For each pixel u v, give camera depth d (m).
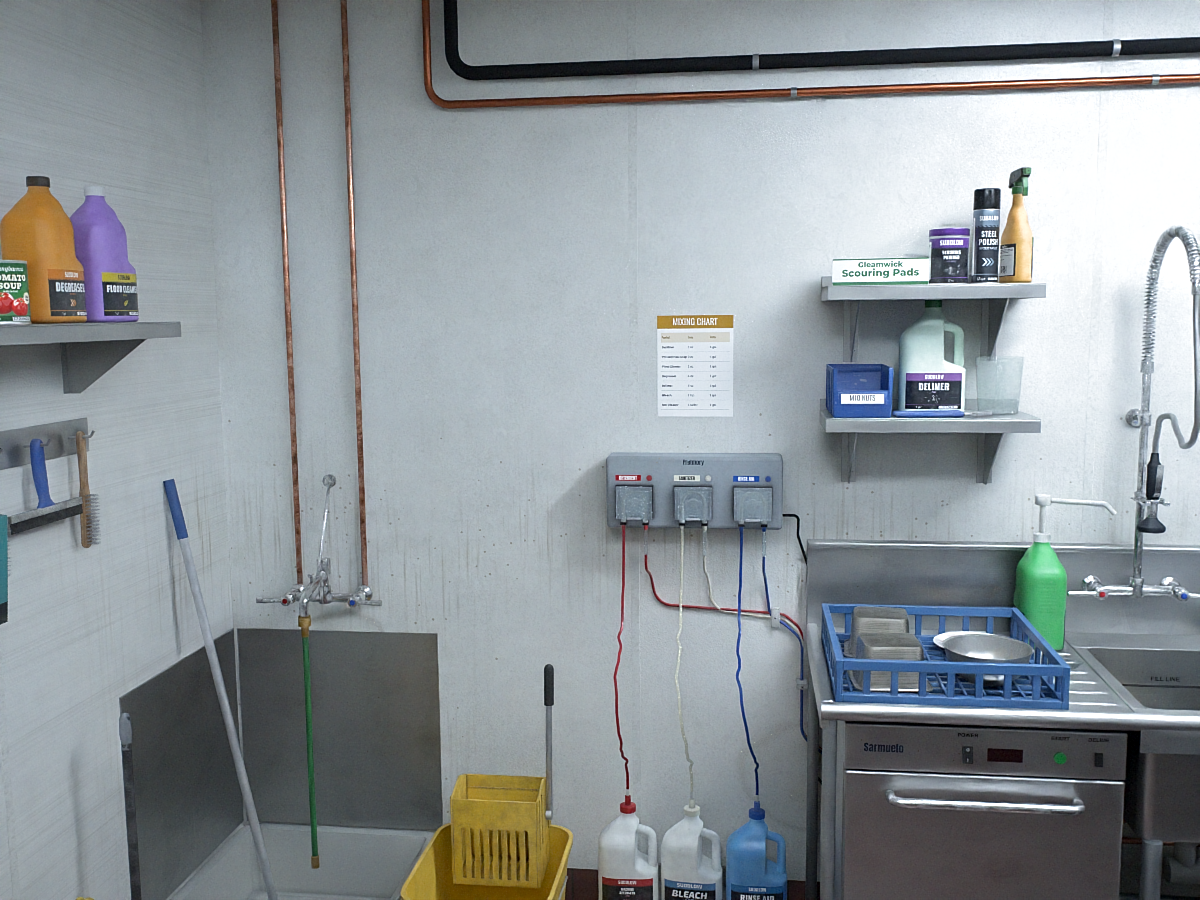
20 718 2.417
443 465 3.263
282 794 3.455
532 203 3.135
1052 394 3.018
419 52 3.124
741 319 3.100
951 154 2.975
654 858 3.121
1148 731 2.411
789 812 3.257
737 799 3.273
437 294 3.202
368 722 3.388
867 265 2.858
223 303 3.289
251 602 3.395
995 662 2.535
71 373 2.572
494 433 3.231
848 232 3.034
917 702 2.510
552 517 3.240
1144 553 2.995
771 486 3.032
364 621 3.355
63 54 2.554
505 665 3.314
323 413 3.291
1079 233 2.958
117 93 2.773
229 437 3.338
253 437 3.328
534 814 2.963
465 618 3.312
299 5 3.151
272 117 3.201
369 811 3.424
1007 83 2.902
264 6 3.164
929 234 2.878
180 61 3.079
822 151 3.017
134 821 2.590
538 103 3.066
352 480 3.305
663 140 3.068
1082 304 2.979
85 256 2.405
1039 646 2.658
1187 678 2.897
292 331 3.272
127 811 2.582
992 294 2.758
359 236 3.211
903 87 2.936
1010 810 2.447
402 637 3.340
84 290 2.351
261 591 3.386
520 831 2.976
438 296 3.203
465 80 3.117
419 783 3.391
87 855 2.666
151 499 2.942
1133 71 2.893
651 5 3.028
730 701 3.239
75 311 2.308
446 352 3.220
